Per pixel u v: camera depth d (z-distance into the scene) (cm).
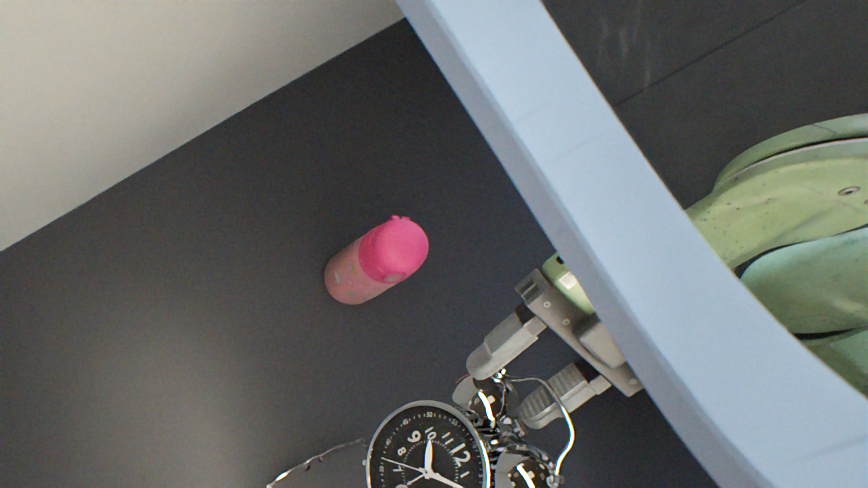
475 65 26.5
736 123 174.6
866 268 72.8
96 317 96.1
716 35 176.0
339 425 95.2
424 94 98.5
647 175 26.2
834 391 25.7
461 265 96.8
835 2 176.2
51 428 95.0
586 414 95.4
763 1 176.4
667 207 26.1
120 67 66.5
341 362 95.8
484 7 26.7
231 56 78.7
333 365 95.8
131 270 96.6
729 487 26.5
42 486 94.5
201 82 80.9
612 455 95.1
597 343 46.4
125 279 96.5
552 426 95.3
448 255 96.9
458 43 26.6
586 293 27.3
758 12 176.3
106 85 68.4
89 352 95.8
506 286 96.6
